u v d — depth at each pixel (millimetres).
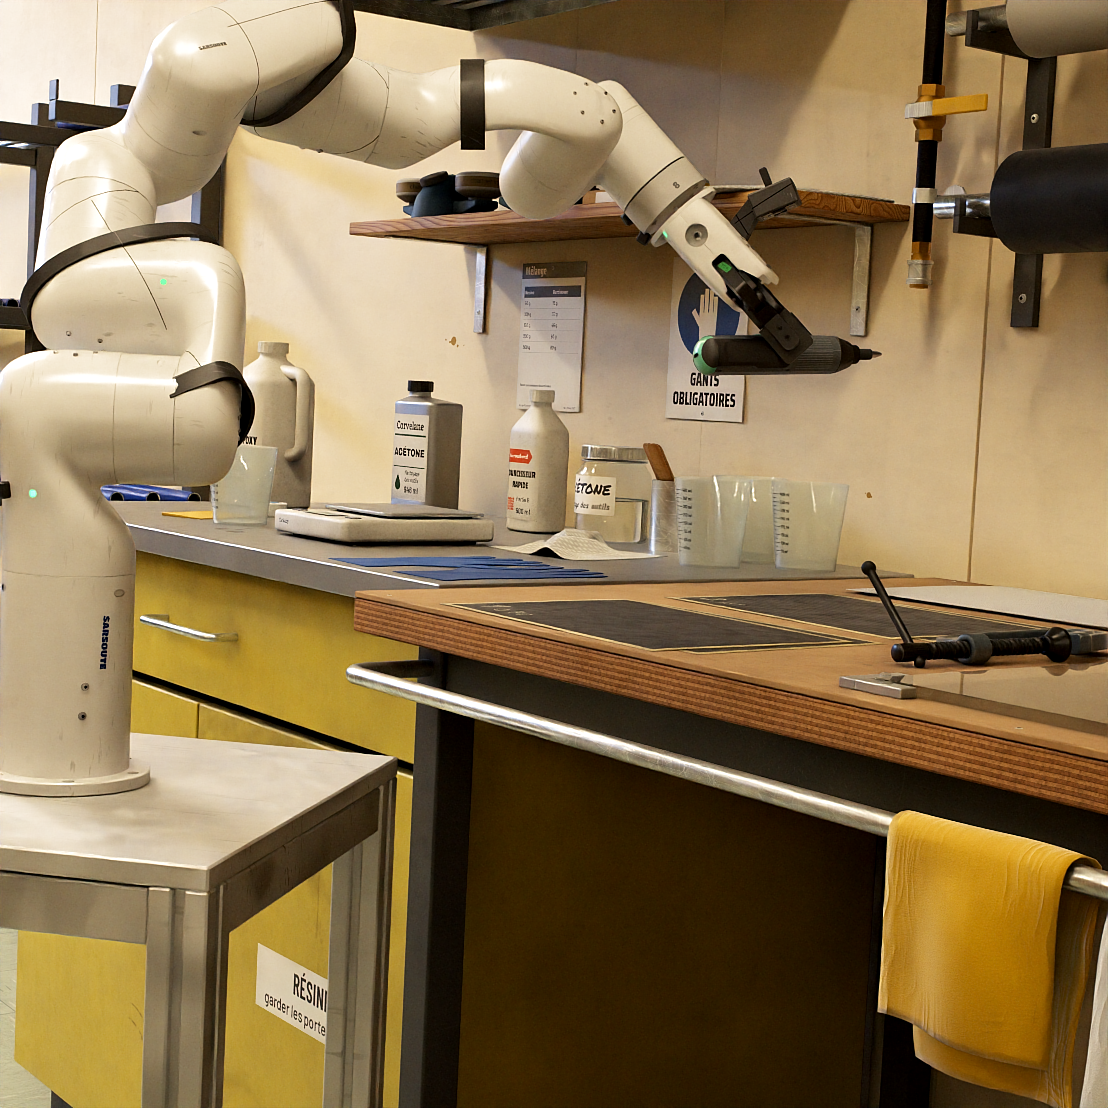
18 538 1389
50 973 2679
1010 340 2122
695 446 2543
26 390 1375
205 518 2531
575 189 1745
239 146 3552
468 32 2956
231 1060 2250
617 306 2671
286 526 2326
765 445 2436
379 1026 1598
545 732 1447
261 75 1526
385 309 3153
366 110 1651
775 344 1753
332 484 3292
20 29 4389
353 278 3232
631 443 2649
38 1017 2714
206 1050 1221
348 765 1548
